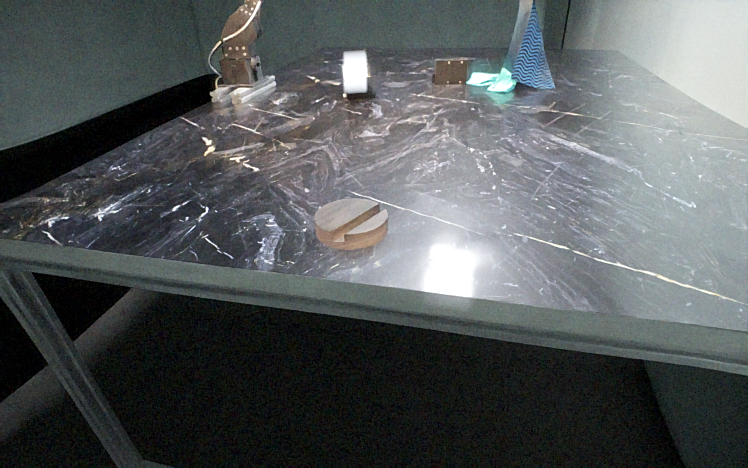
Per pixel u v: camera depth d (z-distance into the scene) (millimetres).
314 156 819
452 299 460
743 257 499
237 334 1637
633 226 565
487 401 1353
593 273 482
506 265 499
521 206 621
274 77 1335
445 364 1482
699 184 667
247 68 1185
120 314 1752
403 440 1248
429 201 644
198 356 1548
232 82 1214
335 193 678
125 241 570
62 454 1239
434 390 1393
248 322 1691
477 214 605
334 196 668
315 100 1180
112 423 895
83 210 651
